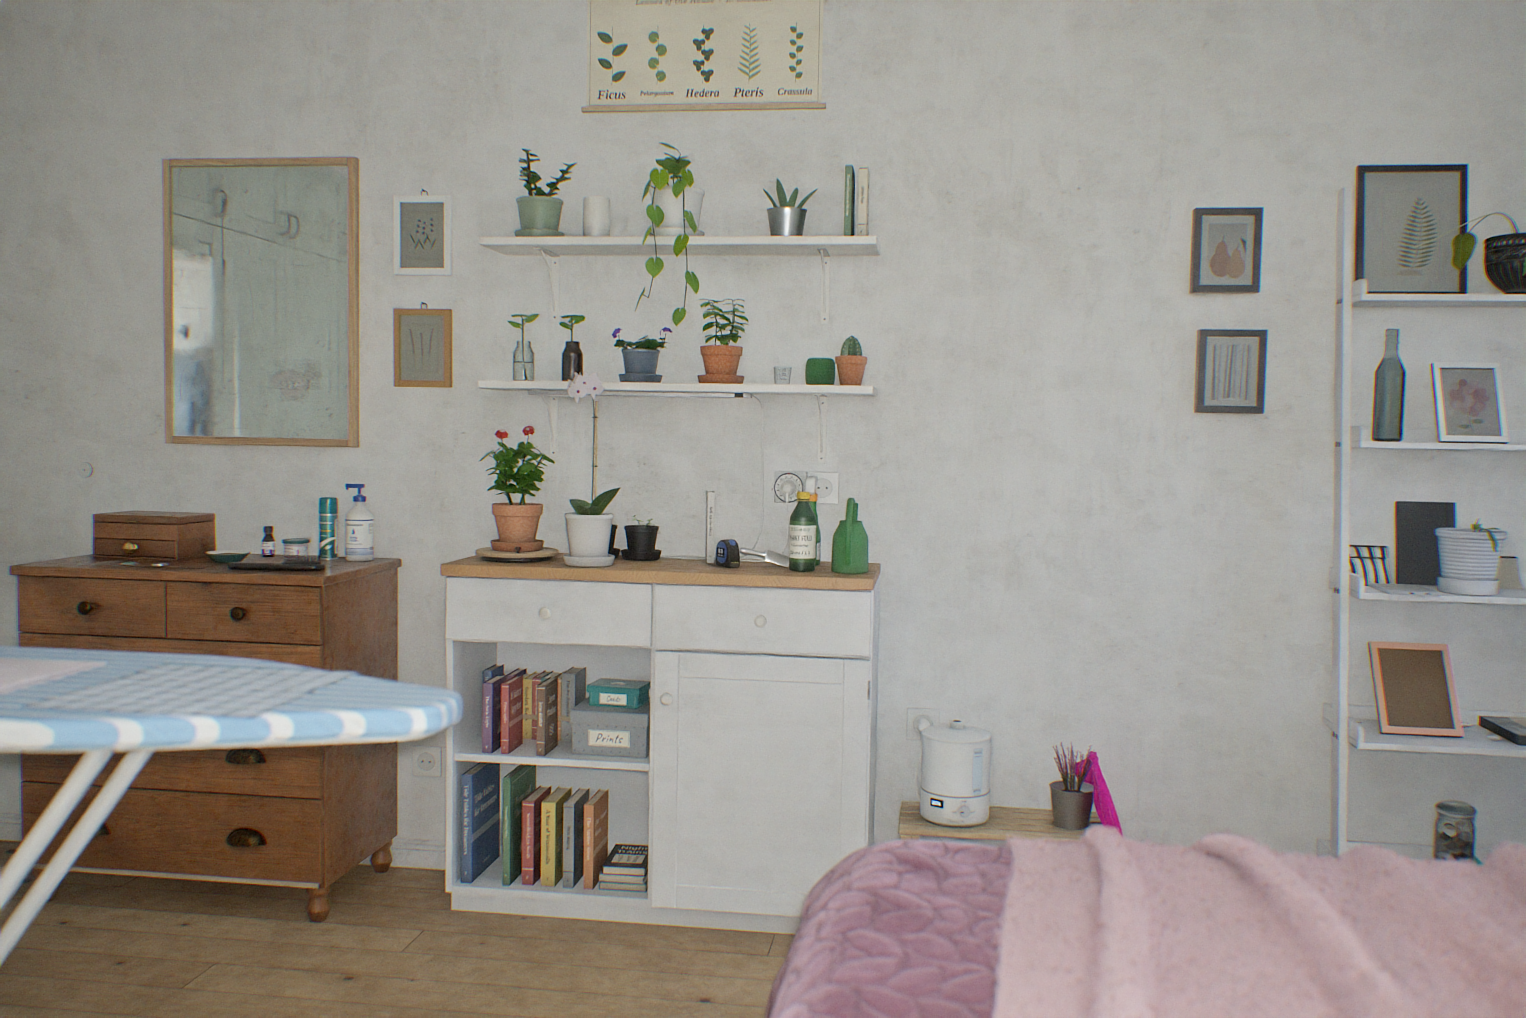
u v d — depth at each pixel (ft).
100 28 11.760
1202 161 10.524
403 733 4.881
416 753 11.722
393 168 11.460
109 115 11.797
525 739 11.106
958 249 10.831
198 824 10.427
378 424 11.619
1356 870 5.313
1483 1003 4.114
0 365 12.092
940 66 10.763
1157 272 10.623
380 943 10.052
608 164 11.194
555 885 10.650
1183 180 10.552
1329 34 10.335
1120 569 10.803
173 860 10.476
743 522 11.216
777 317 11.071
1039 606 10.912
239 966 9.579
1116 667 10.854
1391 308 10.392
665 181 10.430
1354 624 10.573
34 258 11.982
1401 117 10.298
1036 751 10.987
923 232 10.862
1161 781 10.859
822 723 10.073
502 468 10.559
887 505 11.037
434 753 11.698
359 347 11.600
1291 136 10.419
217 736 4.704
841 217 10.948
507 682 10.650
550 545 11.466
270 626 10.241
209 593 10.296
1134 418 10.716
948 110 10.775
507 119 11.293
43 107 11.881
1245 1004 4.059
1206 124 10.503
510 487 10.629
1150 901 4.722
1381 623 10.544
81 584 10.444
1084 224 10.679
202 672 5.494
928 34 10.761
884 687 11.132
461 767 10.760
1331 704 10.586
